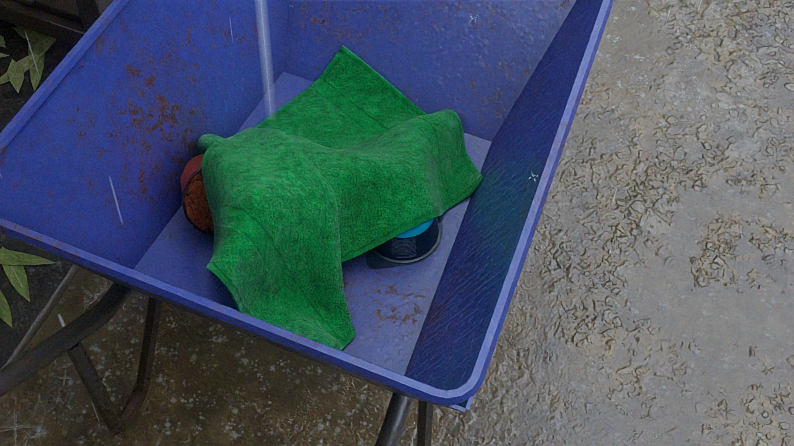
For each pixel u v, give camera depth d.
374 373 1.162
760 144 2.097
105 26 1.417
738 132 2.112
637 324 1.889
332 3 1.683
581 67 1.372
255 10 1.643
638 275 1.942
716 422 1.793
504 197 1.421
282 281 1.435
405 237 1.493
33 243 1.249
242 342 1.870
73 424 1.783
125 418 1.767
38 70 2.158
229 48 1.610
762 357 1.856
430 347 1.387
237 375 1.835
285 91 1.687
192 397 1.812
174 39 1.524
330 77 1.687
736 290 1.925
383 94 1.667
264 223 1.385
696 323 1.893
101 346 1.859
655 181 2.048
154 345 1.724
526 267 1.949
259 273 1.403
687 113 2.136
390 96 1.665
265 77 1.679
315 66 1.696
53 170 1.391
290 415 1.796
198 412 1.798
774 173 2.060
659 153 2.083
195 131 1.578
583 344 1.868
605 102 2.149
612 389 1.825
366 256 1.531
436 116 1.600
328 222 1.439
